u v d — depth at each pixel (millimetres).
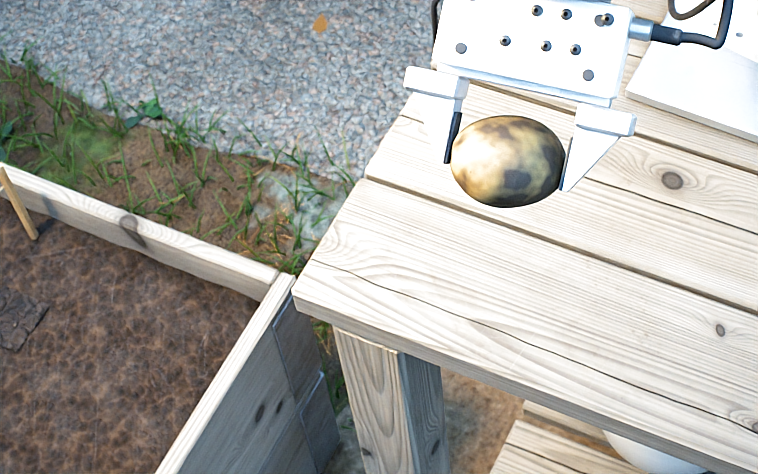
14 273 1470
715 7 1025
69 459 1326
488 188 631
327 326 1823
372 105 2051
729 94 988
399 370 954
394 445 1077
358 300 923
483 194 635
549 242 949
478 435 1703
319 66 2110
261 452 1455
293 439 1541
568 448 1422
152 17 2212
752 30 1012
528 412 1461
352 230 959
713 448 833
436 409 1085
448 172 983
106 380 1378
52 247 1489
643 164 972
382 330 913
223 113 2069
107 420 1349
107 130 2042
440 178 980
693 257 920
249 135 2038
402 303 919
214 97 2090
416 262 938
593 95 633
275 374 1414
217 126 2055
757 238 924
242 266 1389
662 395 859
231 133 2044
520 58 630
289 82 2095
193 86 2109
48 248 1489
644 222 941
